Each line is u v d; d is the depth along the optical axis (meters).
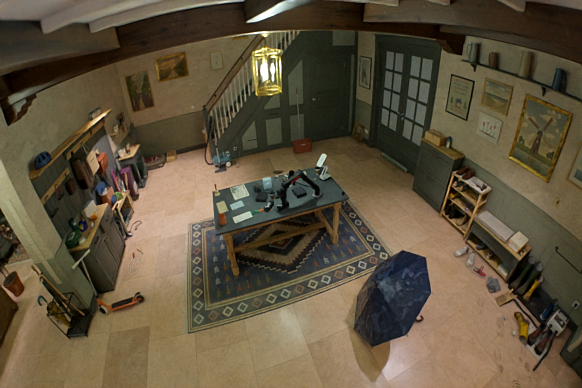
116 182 3.962
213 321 2.543
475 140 3.073
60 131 2.513
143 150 5.907
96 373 1.882
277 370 2.109
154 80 5.231
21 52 0.544
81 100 3.124
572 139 1.654
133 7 1.138
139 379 1.930
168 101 5.601
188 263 3.246
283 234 3.479
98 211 2.946
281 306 2.696
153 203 4.487
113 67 4.512
